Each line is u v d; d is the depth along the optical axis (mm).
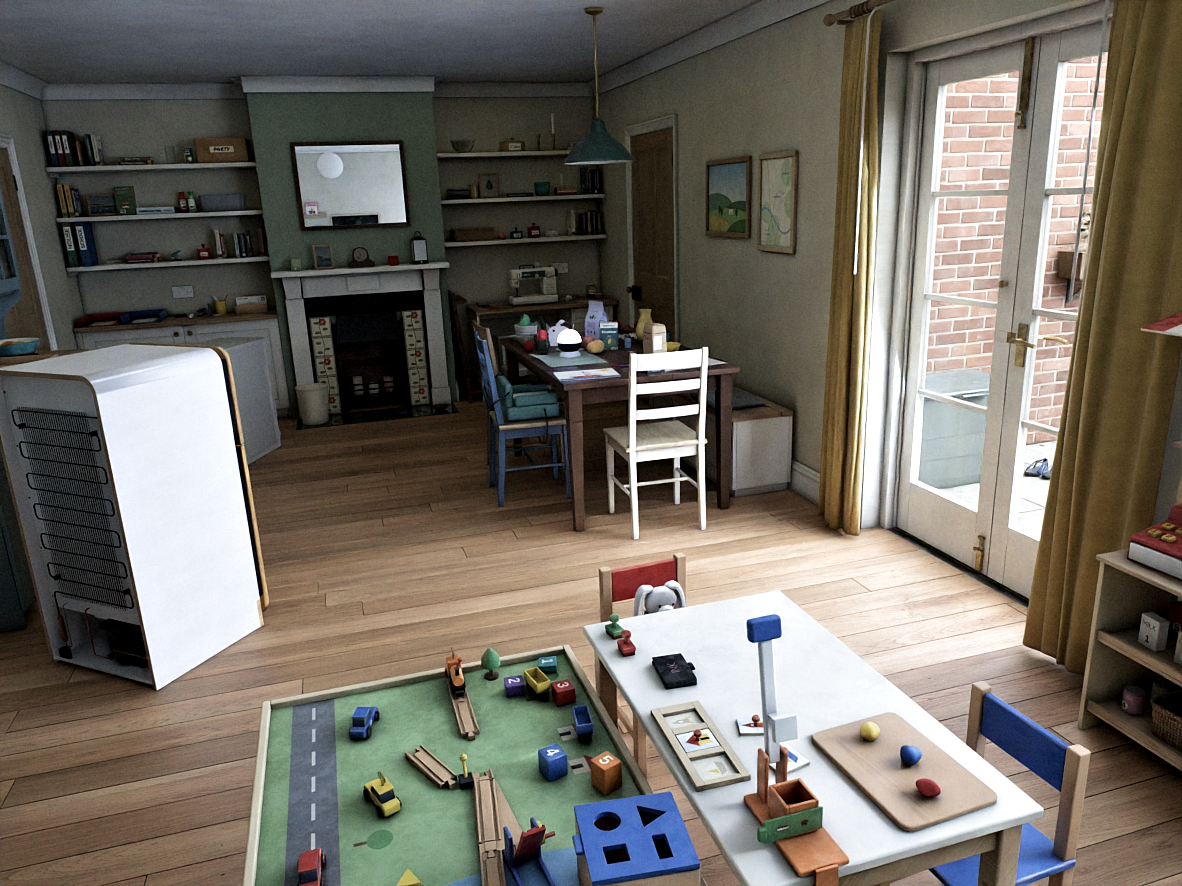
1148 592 2455
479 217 7033
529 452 5521
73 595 3012
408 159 6420
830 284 4076
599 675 2100
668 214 5858
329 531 4310
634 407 3878
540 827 1413
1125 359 2448
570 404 3981
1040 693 2712
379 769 1766
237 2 3831
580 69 6240
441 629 3272
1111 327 2479
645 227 6329
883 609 3290
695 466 5033
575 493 4113
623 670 1912
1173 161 2280
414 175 6462
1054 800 2243
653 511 4405
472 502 4644
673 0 4138
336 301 6507
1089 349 2524
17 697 2923
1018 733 1729
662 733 1679
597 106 4370
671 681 1829
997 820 1419
